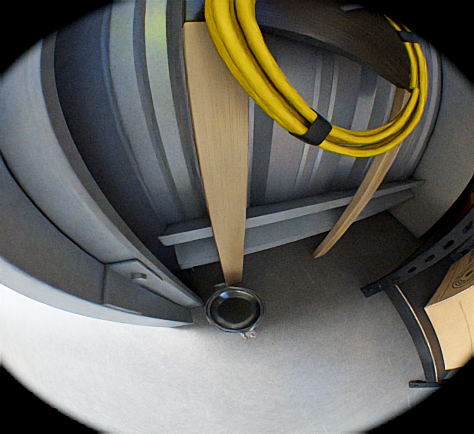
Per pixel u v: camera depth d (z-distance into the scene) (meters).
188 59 0.055
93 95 0.089
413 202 0.451
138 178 0.177
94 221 0.082
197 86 0.073
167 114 0.143
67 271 0.069
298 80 0.136
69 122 0.099
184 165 0.204
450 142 0.193
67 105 0.082
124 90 0.103
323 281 0.386
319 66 0.118
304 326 0.299
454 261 0.228
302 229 0.323
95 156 0.146
